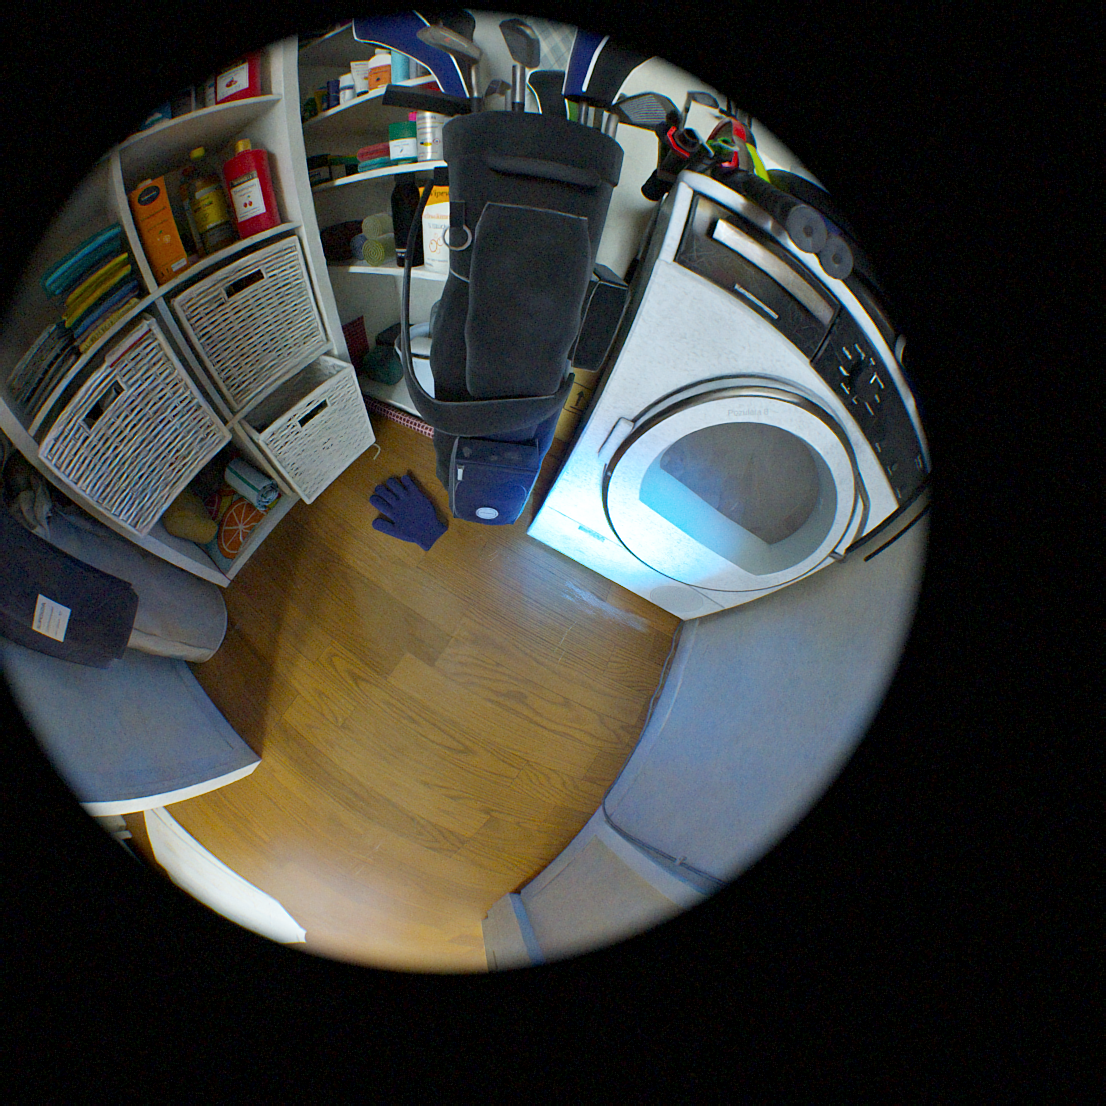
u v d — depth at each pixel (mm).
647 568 566
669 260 169
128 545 388
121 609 259
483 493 549
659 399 304
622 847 186
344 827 354
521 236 205
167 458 373
